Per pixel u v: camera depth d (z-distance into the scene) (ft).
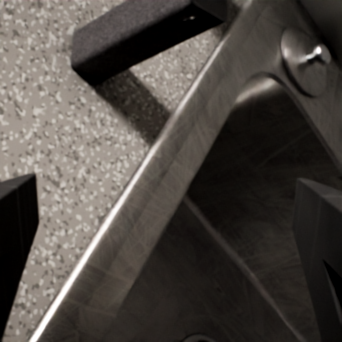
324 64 1.796
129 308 1.913
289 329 2.460
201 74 1.491
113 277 1.165
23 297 1.028
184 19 1.045
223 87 1.540
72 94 1.207
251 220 2.165
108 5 1.334
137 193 1.250
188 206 2.204
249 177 2.038
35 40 1.171
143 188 1.265
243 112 1.872
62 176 1.146
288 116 1.825
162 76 1.403
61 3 1.239
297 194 0.374
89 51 1.178
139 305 1.944
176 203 1.330
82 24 1.267
